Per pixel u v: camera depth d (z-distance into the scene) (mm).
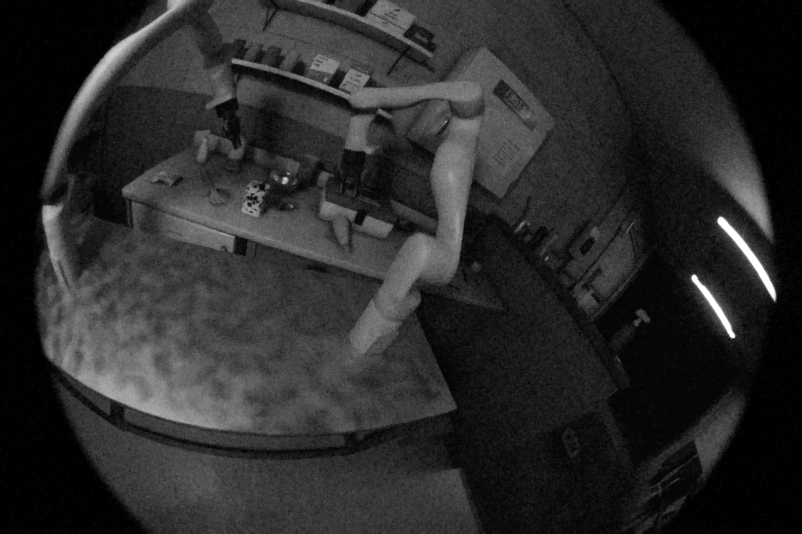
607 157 1432
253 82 742
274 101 851
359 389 479
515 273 1348
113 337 177
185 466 436
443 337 1406
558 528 780
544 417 882
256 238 684
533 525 835
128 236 315
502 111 933
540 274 1196
